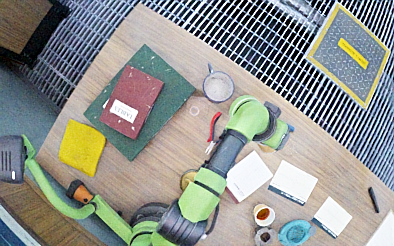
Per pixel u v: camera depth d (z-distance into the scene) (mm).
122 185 830
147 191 829
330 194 830
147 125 805
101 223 832
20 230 467
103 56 841
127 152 803
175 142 834
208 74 759
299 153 834
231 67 840
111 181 830
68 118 835
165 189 830
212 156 416
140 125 783
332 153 834
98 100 807
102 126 805
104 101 807
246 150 834
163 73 809
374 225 826
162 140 834
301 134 835
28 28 1442
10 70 1574
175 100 807
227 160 392
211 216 828
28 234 478
